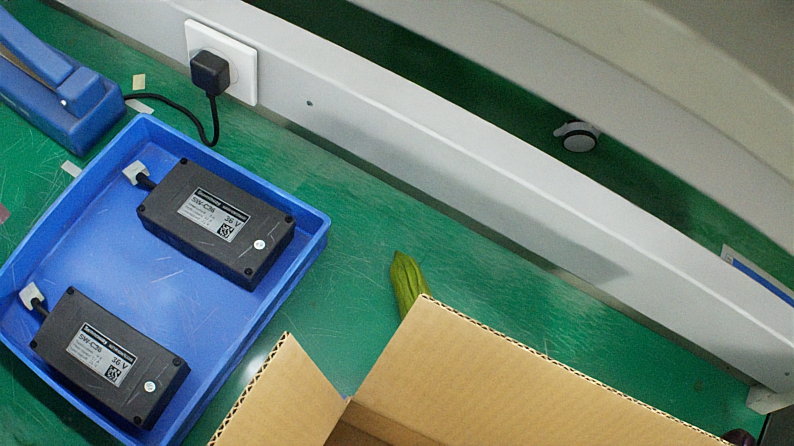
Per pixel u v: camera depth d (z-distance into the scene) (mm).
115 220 580
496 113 1781
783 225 144
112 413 493
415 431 424
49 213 516
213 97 573
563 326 626
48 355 462
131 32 596
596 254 523
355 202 649
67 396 444
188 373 524
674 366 627
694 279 483
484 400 372
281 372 321
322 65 513
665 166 153
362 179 664
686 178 152
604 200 501
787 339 474
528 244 565
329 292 598
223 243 545
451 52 1866
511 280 640
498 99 1809
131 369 475
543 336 617
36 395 487
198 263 577
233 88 574
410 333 358
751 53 104
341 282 605
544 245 553
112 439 488
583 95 148
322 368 561
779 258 1754
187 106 667
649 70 114
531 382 347
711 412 608
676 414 600
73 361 466
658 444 344
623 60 116
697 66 107
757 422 610
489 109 1783
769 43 108
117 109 615
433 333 351
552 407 354
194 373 528
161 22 552
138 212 543
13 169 588
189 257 578
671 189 1782
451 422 398
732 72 103
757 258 1732
